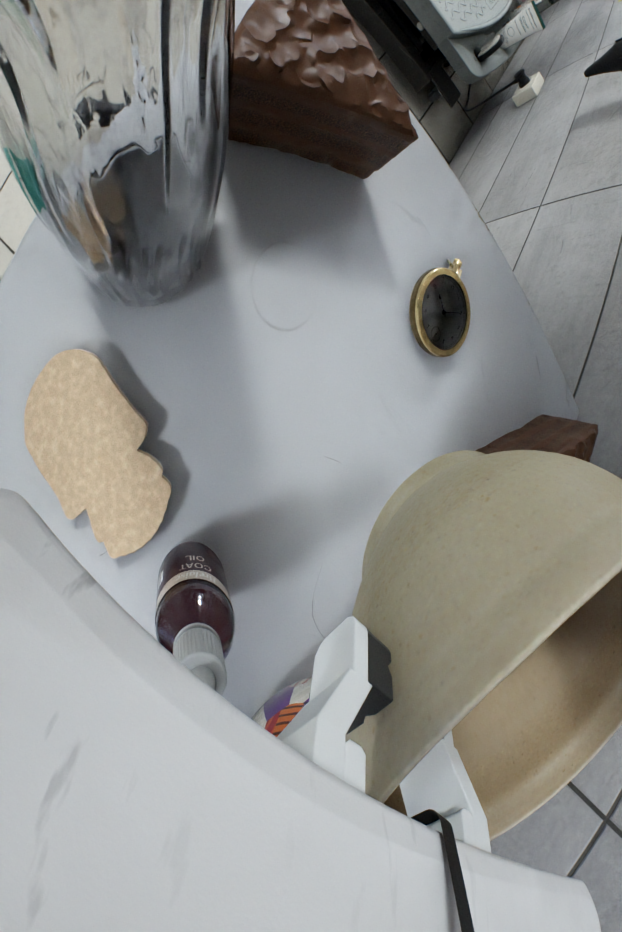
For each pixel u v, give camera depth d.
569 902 0.063
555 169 0.573
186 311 0.207
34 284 0.173
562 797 0.202
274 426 0.235
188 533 0.226
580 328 0.393
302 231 0.223
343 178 0.227
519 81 0.803
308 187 0.220
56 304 0.180
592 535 0.080
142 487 0.203
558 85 0.705
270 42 0.137
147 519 0.207
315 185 0.221
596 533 0.080
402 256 0.249
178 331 0.207
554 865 0.177
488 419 0.297
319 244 0.228
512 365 0.299
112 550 0.201
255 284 0.219
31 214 0.712
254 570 0.244
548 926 0.054
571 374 0.380
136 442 0.199
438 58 0.919
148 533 0.208
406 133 0.170
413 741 0.081
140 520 0.205
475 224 0.267
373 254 0.242
